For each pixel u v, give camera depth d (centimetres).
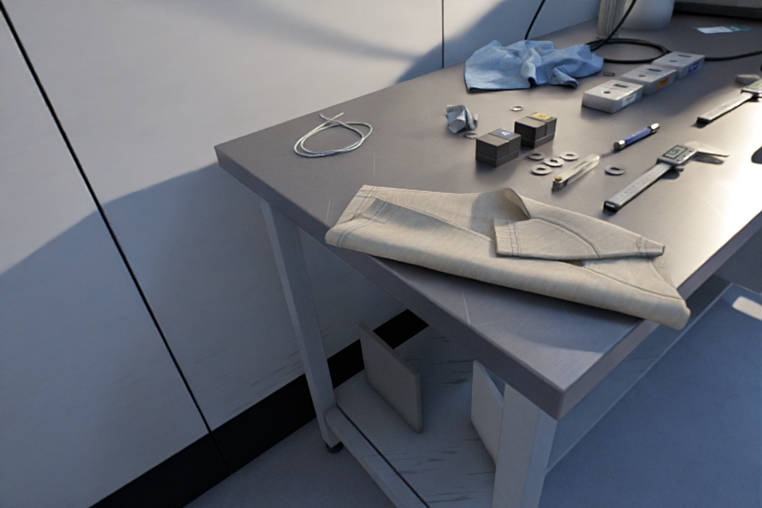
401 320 150.1
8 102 67.9
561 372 39.7
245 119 90.9
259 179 72.6
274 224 88.9
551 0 130.2
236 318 109.7
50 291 82.3
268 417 130.8
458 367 130.9
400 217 57.8
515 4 122.3
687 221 55.1
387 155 75.2
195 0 77.2
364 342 118.4
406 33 105.4
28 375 85.9
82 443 98.6
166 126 82.7
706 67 96.3
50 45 68.1
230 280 104.3
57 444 95.2
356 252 56.9
